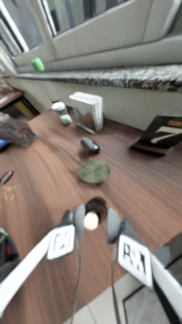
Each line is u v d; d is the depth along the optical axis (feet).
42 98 2.541
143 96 0.673
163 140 0.516
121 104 0.865
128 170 0.629
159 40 0.510
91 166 0.663
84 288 0.408
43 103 2.916
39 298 0.430
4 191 0.847
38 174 0.840
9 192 0.824
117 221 0.266
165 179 0.541
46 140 1.088
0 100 2.988
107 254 0.444
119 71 0.665
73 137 0.978
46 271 0.473
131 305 1.511
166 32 0.480
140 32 0.517
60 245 0.195
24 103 4.575
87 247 0.478
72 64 1.008
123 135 0.803
